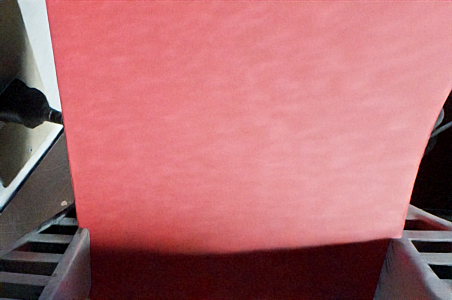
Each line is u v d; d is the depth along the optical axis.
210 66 0.071
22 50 0.257
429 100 0.065
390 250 0.073
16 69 0.261
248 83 0.071
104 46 0.075
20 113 0.255
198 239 0.085
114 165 0.084
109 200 0.088
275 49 0.067
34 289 0.078
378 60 0.064
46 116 0.254
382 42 0.063
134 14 0.071
